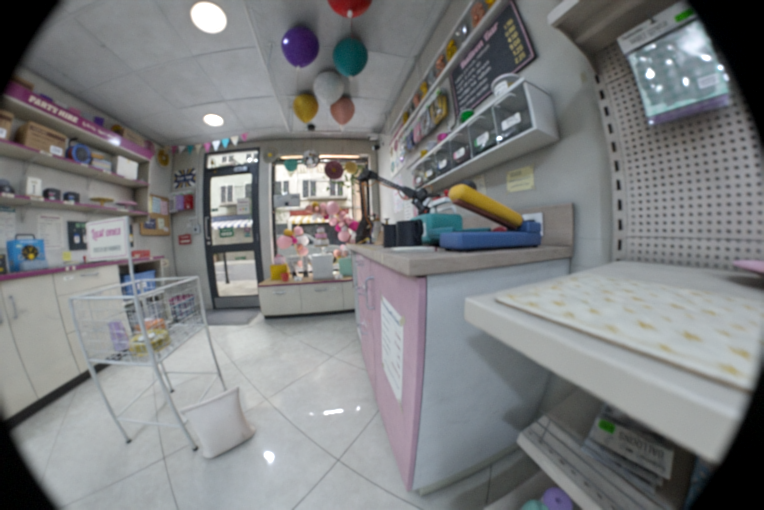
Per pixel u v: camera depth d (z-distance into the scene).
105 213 1.073
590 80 0.294
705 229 0.119
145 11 0.381
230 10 0.612
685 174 0.140
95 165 0.835
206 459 0.494
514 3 0.382
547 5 0.293
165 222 1.986
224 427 0.573
